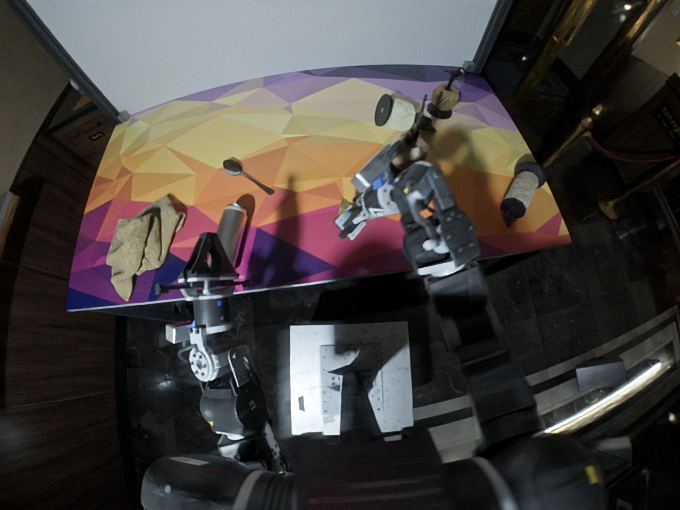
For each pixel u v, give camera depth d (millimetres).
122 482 893
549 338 1259
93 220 629
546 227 599
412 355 1263
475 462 158
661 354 1146
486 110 744
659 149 1142
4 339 528
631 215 1538
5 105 499
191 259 320
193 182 655
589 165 1697
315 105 741
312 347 841
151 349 1269
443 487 122
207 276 312
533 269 1399
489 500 119
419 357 1259
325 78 791
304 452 186
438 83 786
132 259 515
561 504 99
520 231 595
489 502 117
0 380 467
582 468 115
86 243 603
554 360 1215
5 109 505
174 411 1160
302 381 805
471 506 118
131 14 444
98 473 774
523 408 183
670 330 1197
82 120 789
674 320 1219
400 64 823
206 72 729
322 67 810
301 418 765
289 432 1144
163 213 591
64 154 887
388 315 1333
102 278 566
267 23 612
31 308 686
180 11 496
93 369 978
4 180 565
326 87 773
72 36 409
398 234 594
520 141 700
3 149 538
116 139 745
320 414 769
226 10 539
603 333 1244
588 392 1131
